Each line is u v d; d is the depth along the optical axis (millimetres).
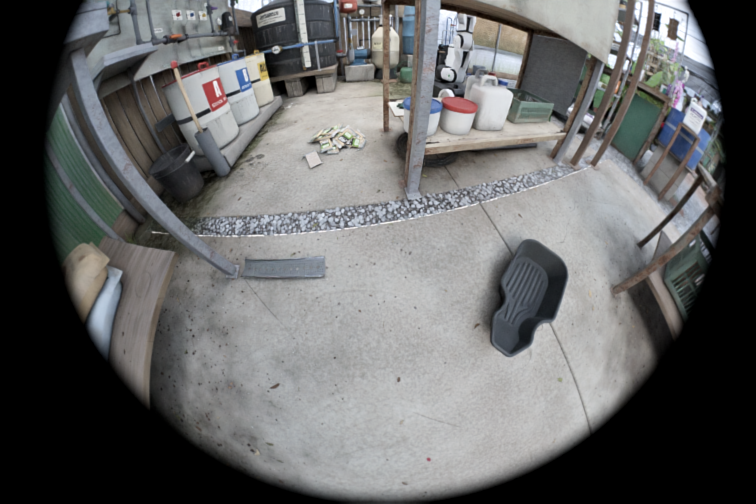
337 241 585
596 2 281
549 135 804
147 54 341
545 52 879
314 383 233
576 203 646
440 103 691
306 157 967
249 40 1823
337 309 404
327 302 418
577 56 654
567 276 339
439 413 172
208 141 714
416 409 188
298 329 345
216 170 804
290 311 383
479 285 443
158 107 659
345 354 306
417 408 190
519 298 380
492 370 239
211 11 808
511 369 226
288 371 246
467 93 965
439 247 563
